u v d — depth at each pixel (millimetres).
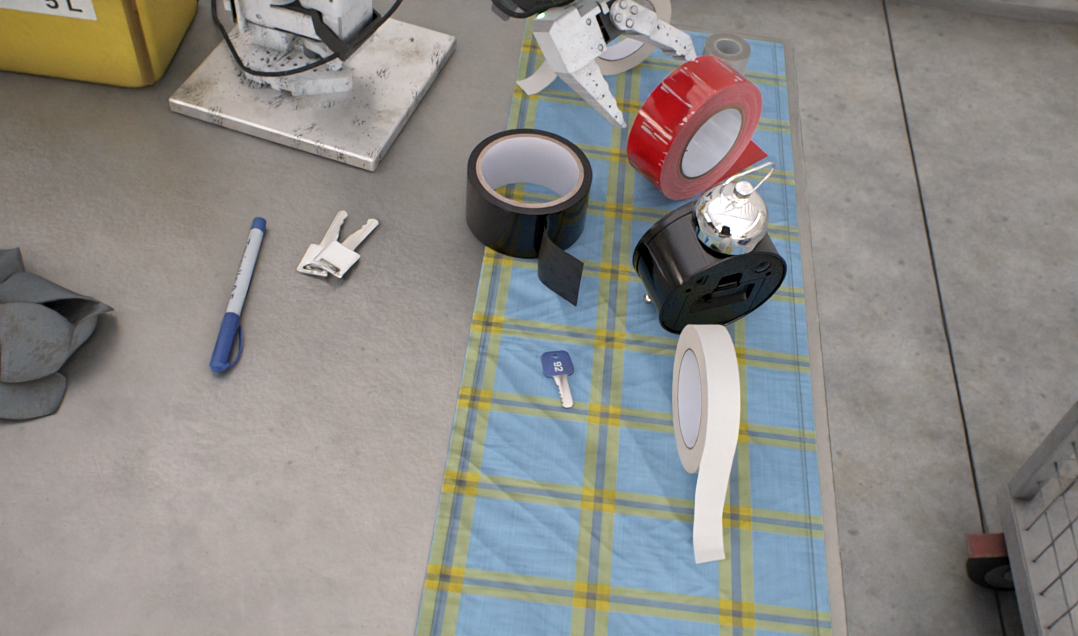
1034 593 1431
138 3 845
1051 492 1538
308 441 700
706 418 647
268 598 630
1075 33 2659
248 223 818
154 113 885
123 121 875
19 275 716
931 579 1643
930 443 1807
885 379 1886
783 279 763
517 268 816
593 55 739
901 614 1600
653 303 756
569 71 739
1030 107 2443
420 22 1002
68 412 696
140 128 872
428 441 710
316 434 704
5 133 852
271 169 857
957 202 2208
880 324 1969
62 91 891
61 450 678
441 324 774
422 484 689
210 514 660
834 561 684
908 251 2100
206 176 845
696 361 714
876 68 2478
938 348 1946
